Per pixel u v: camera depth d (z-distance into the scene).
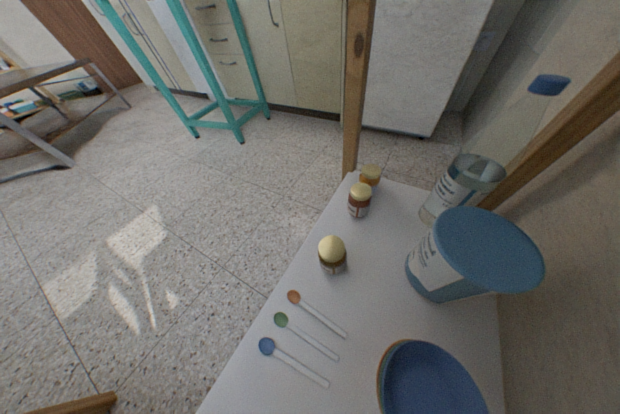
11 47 1.712
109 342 0.494
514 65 0.688
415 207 0.468
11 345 0.502
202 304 0.545
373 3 0.288
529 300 0.300
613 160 0.251
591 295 0.222
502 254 0.216
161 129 1.418
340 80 0.984
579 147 0.310
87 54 2.045
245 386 0.269
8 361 0.477
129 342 0.491
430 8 0.619
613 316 0.196
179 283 0.592
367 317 0.316
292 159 1.013
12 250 0.730
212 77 0.859
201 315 0.525
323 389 0.261
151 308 0.546
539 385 0.240
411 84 0.811
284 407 0.252
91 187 0.979
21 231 0.798
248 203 0.812
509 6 0.849
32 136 0.971
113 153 1.217
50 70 1.175
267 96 1.315
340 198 0.508
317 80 1.046
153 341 0.490
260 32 0.997
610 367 0.184
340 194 0.518
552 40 0.498
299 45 0.951
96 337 0.504
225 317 0.517
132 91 2.272
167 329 0.507
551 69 0.459
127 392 0.424
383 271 0.367
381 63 0.808
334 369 0.274
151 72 0.932
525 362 0.269
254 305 0.533
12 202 0.945
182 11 0.682
